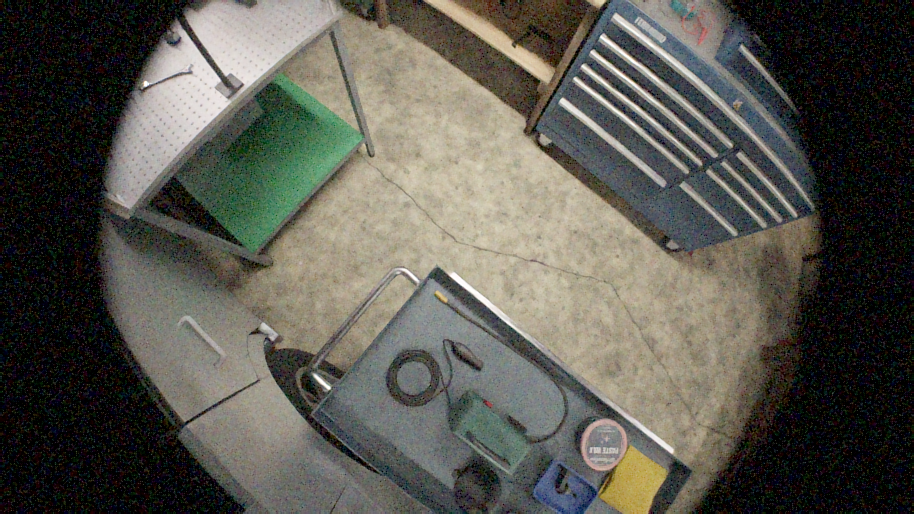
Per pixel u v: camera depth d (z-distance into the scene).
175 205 1.532
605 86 1.181
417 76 1.863
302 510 0.568
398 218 1.657
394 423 0.717
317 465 0.695
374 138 1.742
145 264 0.797
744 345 1.730
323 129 1.478
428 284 0.797
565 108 1.408
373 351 0.747
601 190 1.834
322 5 0.841
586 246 1.744
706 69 0.892
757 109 0.863
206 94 0.752
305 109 1.491
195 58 0.773
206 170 1.369
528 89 1.933
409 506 0.802
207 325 0.819
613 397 1.578
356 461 0.844
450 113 1.831
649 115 1.165
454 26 1.984
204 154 1.384
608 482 0.734
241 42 0.798
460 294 0.801
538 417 0.756
